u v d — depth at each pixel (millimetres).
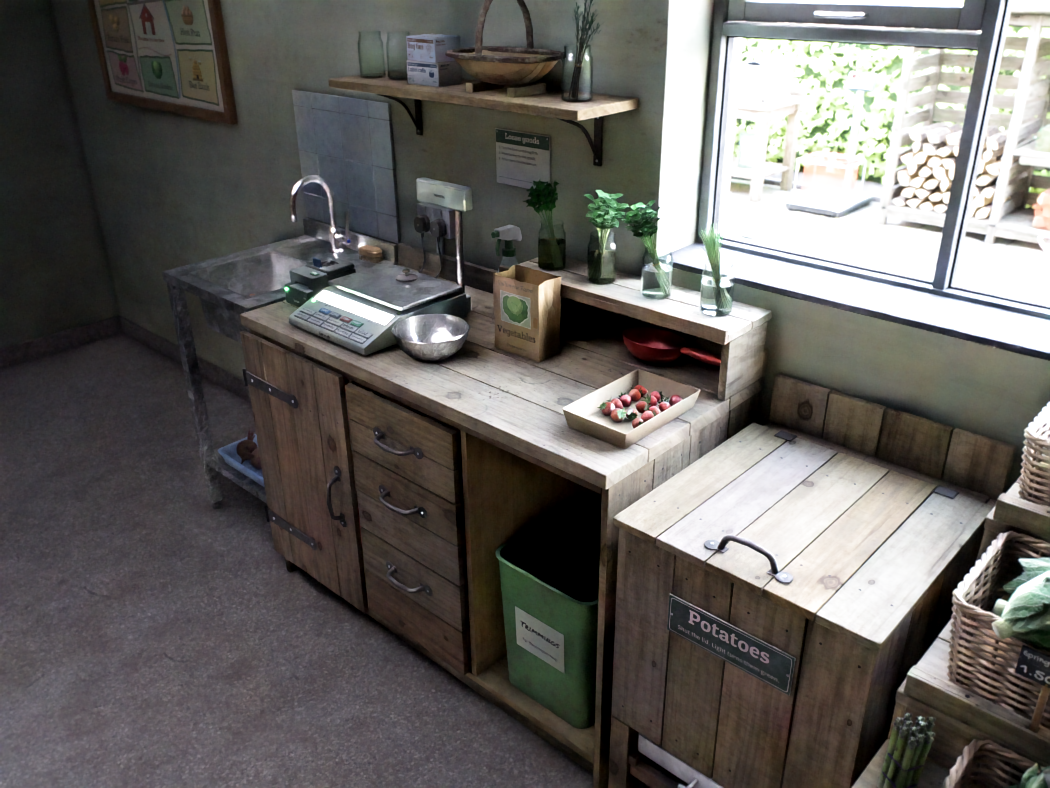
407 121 2741
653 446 1851
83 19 3987
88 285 4657
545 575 2366
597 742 2090
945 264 1964
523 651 2238
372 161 2901
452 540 2191
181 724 2378
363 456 2353
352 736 2333
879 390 1971
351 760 2264
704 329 1971
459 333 2304
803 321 2043
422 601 2384
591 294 2165
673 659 1790
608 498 1797
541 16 2267
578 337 2372
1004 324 1836
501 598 2347
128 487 3445
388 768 2240
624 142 2219
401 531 2341
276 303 2638
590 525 2415
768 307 2093
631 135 2198
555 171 2402
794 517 1748
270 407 2597
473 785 2190
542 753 2275
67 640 2678
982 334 1791
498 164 2530
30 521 3247
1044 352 1714
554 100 2131
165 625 2731
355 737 2330
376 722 2374
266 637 2676
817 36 1992
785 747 1660
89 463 3613
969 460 1844
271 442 2661
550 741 2296
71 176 4443
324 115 2995
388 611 2531
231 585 2900
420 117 2686
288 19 2979
